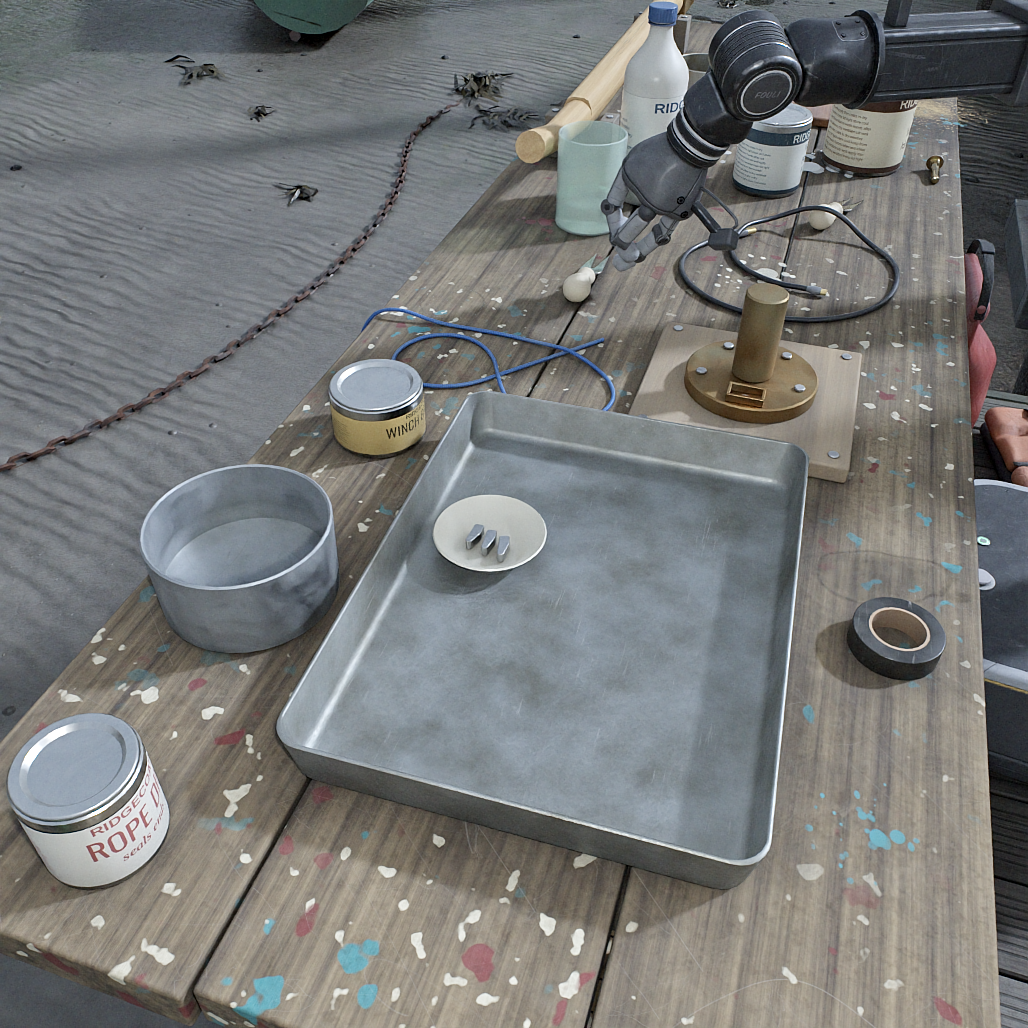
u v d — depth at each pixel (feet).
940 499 2.721
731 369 3.018
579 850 1.872
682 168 3.076
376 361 2.915
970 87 2.962
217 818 1.948
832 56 2.793
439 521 2.529
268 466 2.441
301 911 1.803
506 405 2.858
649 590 2.424
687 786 1.996
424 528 2.578
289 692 2.190
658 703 2.157
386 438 2.795
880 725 2.132
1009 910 4.542
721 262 3.813
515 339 3.361
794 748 2.085
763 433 2.853
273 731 2.109
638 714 2.134
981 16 2.947
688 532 2.589
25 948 1.782
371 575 2.301
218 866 1.870
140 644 2.295
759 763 2.017
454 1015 1.665
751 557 2.517
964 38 2.855
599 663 2.243
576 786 1.994
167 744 2.082
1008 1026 4.153
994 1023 1.662
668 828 1.923
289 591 2.194
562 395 3.101
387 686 2.188
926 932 1.781
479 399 2.859
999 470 6.951
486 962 1.734
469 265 3.779
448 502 2.676
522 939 1.766
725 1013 1.671
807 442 2.821
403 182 18.698
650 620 2.346
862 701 2.182
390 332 3.391
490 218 4.108
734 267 3.782
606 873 1.864
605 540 2.563
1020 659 4.619
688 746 2.071
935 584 2.465
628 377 3.183
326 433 2.937
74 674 2.225
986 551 5.189
